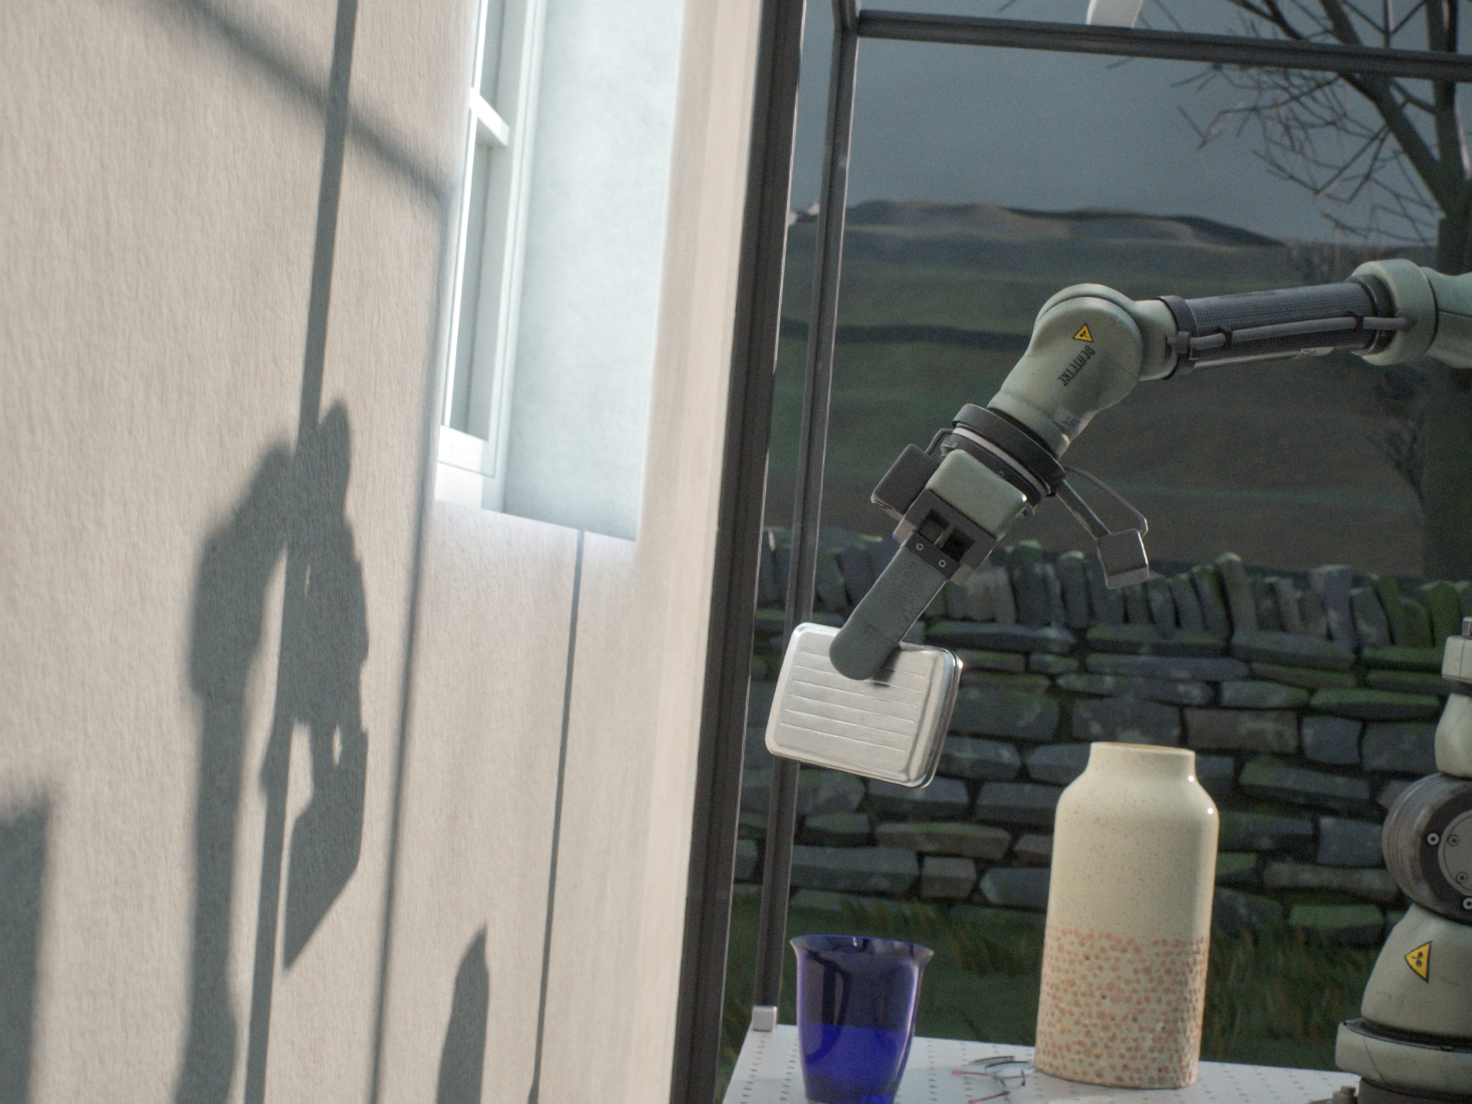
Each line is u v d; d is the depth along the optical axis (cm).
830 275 208.7
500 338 224.5
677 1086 125.2
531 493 231.0
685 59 236.9
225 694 102.4
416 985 146.1
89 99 80.9
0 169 74.0
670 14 230.8
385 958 137.1
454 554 147.3
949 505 138.8
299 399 110.2
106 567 86.6
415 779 141.4
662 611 255.5
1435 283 148.9
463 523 149.2
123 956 91.7
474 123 208.1
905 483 141.8
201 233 94.1
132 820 91.6
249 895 108.4
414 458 134.4
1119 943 192.9
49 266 78.8
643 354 230.3
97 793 87.5
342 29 111.9
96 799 87.4
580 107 231.4
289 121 104.7
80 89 80.0
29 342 77.6
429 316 135.2
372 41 117.5
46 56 76.8
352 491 121.3
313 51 107.4
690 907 125.4
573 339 230.9
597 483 230.4
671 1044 301.5
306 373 111.0
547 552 180.8
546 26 231.8
